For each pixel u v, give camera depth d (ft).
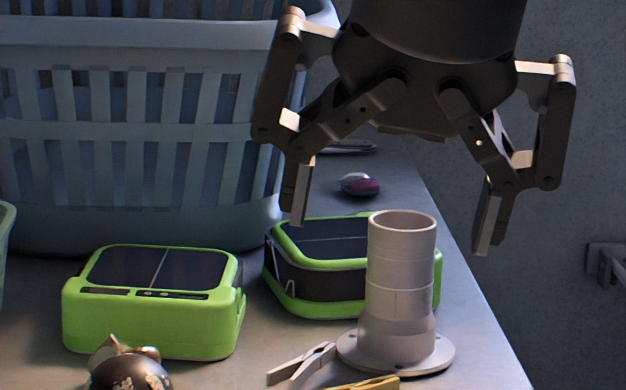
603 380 6.423
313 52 2.131
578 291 6.272
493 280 6.162
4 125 3.831
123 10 5.236
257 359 3.544
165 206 4.021
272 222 4.278
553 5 5.889
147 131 3.914
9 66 3.753
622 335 6.383
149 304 3.442
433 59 2.032
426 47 2.018
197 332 3.471
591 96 6.037
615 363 6.414
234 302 3.520
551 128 2.202
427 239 3.515
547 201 6.121
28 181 4.646
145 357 3.036
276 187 4.220
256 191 4.134
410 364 3.547
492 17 2.020
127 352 3.221
